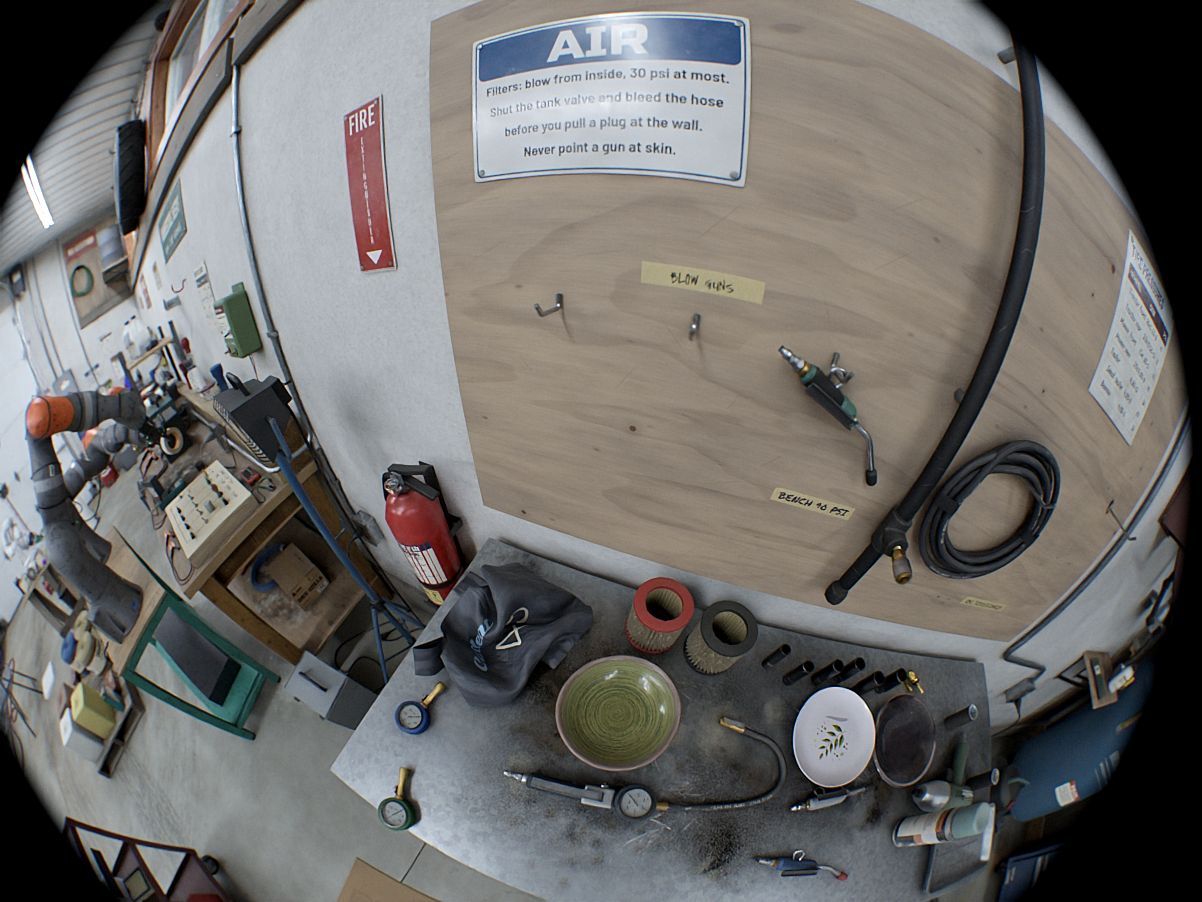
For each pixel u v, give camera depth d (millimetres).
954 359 217
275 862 448
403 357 575
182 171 415
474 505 774
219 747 761
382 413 707
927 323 217
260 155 358
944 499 276
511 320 431
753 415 380
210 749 728
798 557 477
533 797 387
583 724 474
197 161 381
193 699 881
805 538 450
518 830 342
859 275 233
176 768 539
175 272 827
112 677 576
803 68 123
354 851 634
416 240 417
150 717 654
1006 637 320
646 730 462
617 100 216
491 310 432
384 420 720
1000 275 131
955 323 197
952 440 234
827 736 402
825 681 491
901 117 105
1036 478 176
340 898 433
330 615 1250
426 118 285
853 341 275
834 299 261
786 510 437
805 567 482
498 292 411
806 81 132
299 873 457
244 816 556
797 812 313
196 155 365
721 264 294
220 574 742
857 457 345
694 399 402
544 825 351
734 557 533
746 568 537
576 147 263
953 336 205
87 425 378
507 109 249
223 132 312
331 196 400
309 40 169
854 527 400
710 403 396
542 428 527
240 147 345
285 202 430
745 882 236
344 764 382
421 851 707
